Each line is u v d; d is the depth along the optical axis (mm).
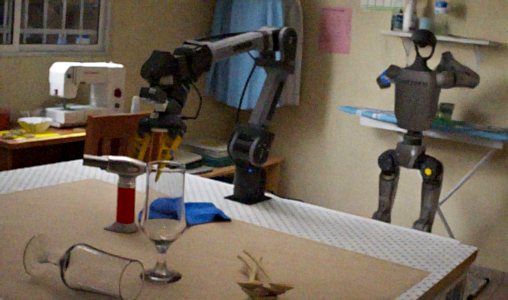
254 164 1605
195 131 4129
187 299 1030
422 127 3101
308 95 4121
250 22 3794
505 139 3060
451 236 3427
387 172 3306
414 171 3769
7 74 2927
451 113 3405
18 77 2981
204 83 4118
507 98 3408
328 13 3974
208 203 1542
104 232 1316
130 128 2373
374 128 3887
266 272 1095
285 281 1139
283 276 1162
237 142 1635
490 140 3167
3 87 2921
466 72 3165
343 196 4056
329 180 4101
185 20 3868
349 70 3938
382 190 3317
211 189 1738
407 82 3103
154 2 3629
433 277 1206
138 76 3634
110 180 1742
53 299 979
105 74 3008
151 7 3617
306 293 1092
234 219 1483
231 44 1501
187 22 3886
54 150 3196
